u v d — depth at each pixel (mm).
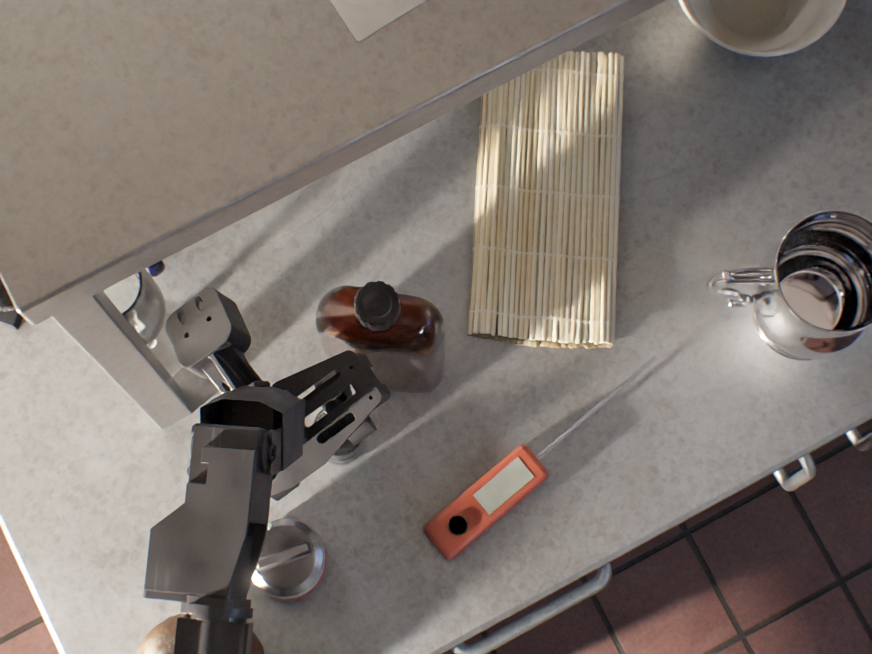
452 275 1451
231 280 1452
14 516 1413
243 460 1122
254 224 1462
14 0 972
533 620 1489
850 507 2384
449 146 1475
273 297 1449
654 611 2357
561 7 968
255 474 1124
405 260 1454
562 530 1406
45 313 956
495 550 1403
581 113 1469
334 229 1460
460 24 967
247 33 967
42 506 1414
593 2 969
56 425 1428
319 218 1463
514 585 1397
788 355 1428
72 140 955
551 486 1414
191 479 1132
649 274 1450
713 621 2354
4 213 946
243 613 1118
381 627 1391
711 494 1411
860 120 1476
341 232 1460
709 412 1425
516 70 982
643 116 1479
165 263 1456
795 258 1423
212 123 956
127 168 951
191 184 949
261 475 1135
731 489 1413
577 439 1422
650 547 2375
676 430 1422
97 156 953
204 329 1226
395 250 1456
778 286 1309
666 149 1472
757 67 1487
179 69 963
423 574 1400
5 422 1429
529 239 1450
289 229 1461
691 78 1485
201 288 1451
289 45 965
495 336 1437
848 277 1418
